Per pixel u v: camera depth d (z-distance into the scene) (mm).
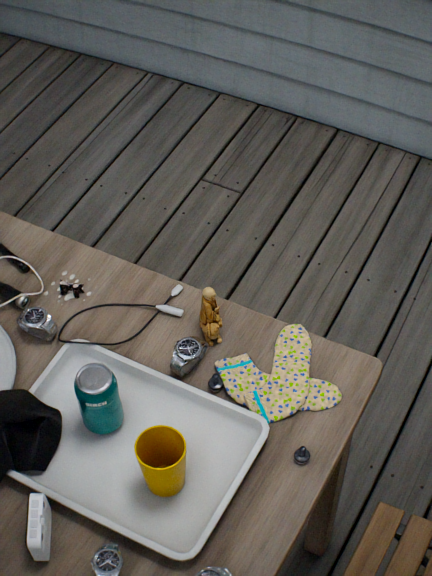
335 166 2835
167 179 2815
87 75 3194
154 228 2678
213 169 2840
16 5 3269
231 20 2846
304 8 2684
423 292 2488
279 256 2592
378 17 2563
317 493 1315
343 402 1419
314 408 1408
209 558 1250
